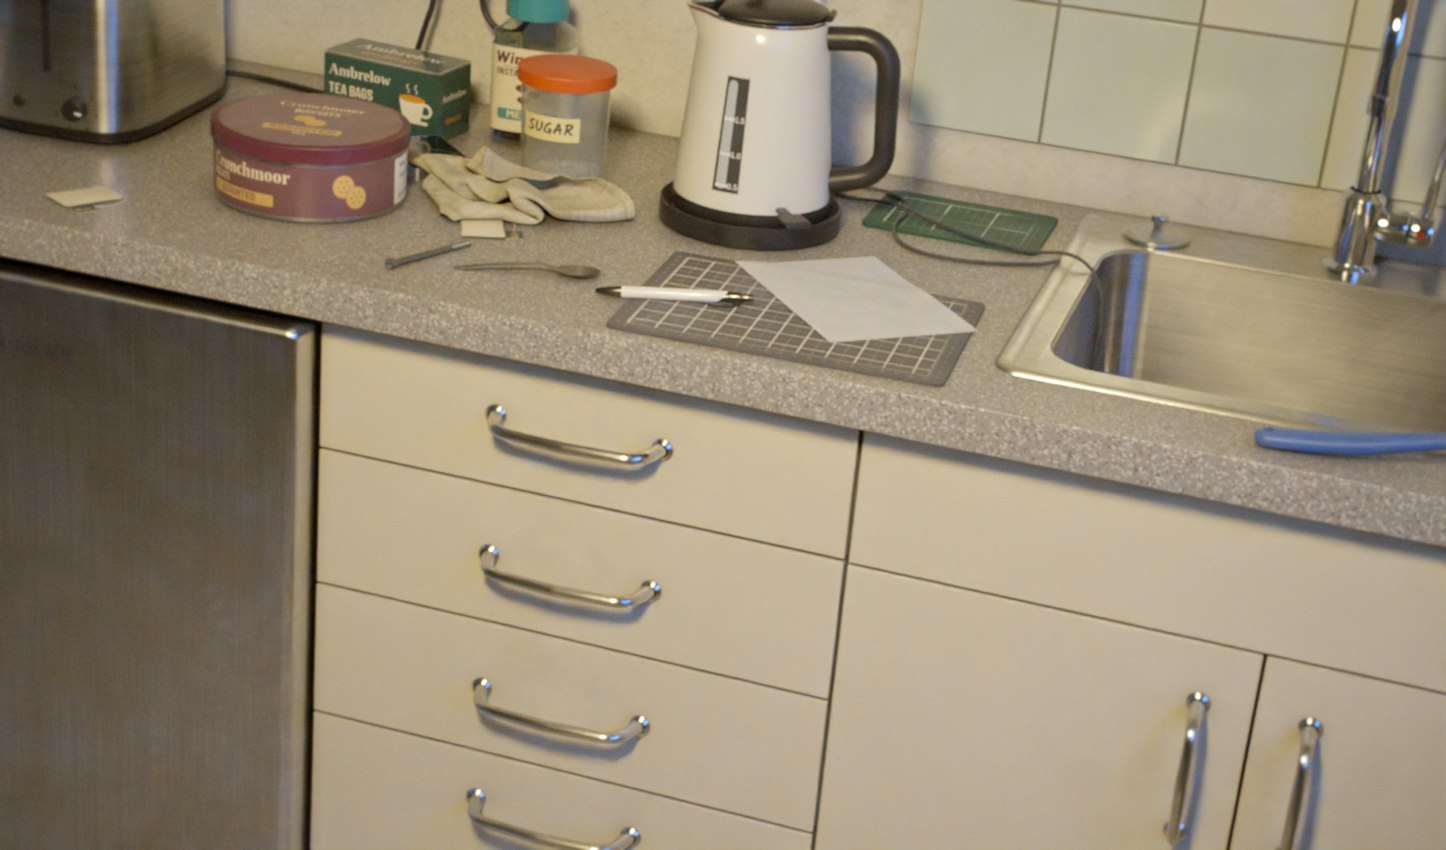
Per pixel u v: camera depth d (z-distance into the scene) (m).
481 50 2.623
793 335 2.035
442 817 2.291
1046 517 1.982
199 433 2.173
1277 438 1.887
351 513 2.200
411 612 2.218
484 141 2.505
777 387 1.973
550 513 2.133
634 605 2.104
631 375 2.012
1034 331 2.096
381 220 2.235
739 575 2.094
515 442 2.070
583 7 2.567
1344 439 1.876
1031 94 2.438
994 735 2.070
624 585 2.135
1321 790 1.992
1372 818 1.986
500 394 2.105
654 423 2.067
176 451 2.188
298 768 2.301
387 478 2.174
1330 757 1.978
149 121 2.393
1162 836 2.053
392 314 2.065
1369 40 2.317
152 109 2.394
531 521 2.142
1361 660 1.940
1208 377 2.358
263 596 2.215
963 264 2.260
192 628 2.254
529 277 2.124
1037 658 2.031
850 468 2.023
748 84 2.208
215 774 2.308
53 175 2.273
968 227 2.360
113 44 2.329
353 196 2.212
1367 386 2.313
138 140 2.400
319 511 2.211
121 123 2.362
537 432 2.107
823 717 2.118
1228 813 2.026
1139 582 1.976
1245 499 1.880
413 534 2.187
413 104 2.469
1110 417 1.928
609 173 2.437
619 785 2.218
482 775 2.259
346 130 2.238
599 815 2.233
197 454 2.182
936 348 2.034
